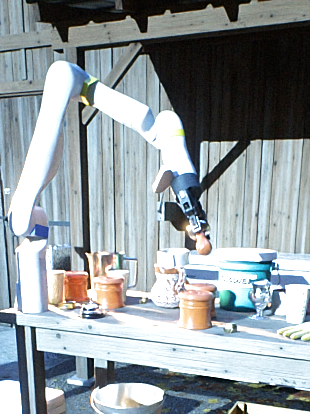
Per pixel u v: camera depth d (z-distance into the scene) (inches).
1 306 192.49
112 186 162.19
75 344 63.41
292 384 53.97
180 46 142.79
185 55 144.31
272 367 54.35
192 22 101.06
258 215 147.64
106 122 158.28
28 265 62.22
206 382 135.24
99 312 61.47
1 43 164.21
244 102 141.43
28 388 67.10
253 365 55.12
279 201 144.44
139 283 167.81
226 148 146.38
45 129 55.52
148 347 59.54
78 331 60.56
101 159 162.00
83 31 109.97
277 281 122.64
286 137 139.54
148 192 158.74
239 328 57.56
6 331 187.68
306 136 137.57
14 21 161.61
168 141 52.03
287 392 128.95
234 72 140.48
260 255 64.17
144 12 104.11
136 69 150.61
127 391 78.97
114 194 163.18
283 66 135.46
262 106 139.32
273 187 144.11
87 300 73.40
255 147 143.28
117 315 63.35
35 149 56.64
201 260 128.48
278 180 143.13
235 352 55.54
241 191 147.79
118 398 78.61
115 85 111.89
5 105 170.39
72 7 115.15
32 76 163.97
